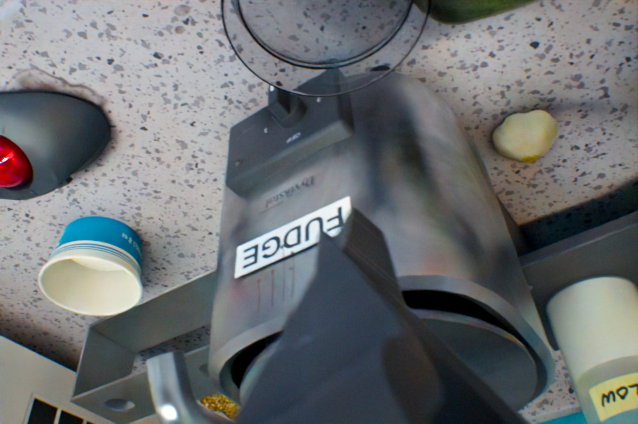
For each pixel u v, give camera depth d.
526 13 0.428
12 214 0.570
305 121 0.410
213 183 0.545
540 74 0.465
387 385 0.066
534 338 0.352
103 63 0.453
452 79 0.467
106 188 0.547
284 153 0.406
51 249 0.608
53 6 0.420
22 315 0.691
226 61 0.453
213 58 0.451
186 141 0.509
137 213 0.572
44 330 0.714
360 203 0.353
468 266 0.321
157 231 0.590
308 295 0.117
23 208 0.565
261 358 0.343
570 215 0.580
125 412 0.663
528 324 0.344
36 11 0.422
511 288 0.349
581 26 0.436
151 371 0.228
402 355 0.075
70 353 0.753
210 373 0.379
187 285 0.649
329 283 0.113
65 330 0.715
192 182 0.543
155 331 0.713
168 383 0.224
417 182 0.357
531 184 0.550
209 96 0.476
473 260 0.328
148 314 0.688
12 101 0.460
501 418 0.097
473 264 0.326
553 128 0.473
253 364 0.350
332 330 0.099
